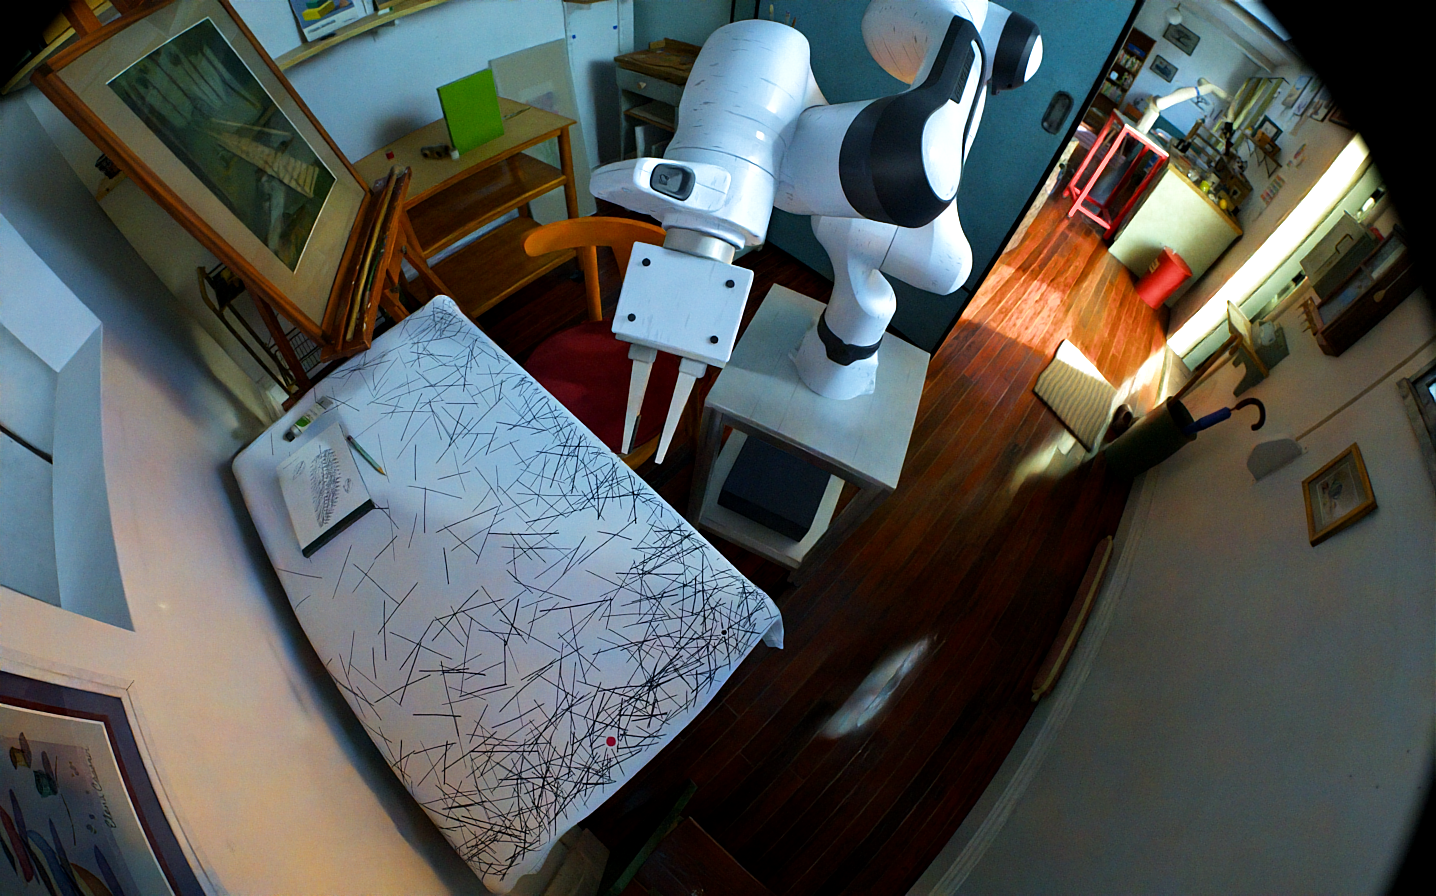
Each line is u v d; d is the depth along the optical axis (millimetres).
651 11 1384
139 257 835
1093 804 836
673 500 1580
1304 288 756
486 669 636
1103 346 2001
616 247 1012
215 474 776
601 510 720
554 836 568
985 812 1180
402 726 603
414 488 726
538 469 741
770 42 224
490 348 824
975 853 1075
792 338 953
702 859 974
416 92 1175
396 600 664
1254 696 553
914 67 286
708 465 1098
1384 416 347
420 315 857
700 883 954
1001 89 361
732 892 947
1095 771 912
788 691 1384
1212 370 1382
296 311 695
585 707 624
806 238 1842
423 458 745
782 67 235
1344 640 363
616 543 703
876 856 1213
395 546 692
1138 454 1523
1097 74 600
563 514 716
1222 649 725
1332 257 488
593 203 2059
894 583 1502
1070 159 3084
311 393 793
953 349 1874
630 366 1144
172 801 249
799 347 935
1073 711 1180
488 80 1012
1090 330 2036
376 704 610
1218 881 387
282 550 681
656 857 974
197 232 461
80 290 459
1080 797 896
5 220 225
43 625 214
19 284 316
